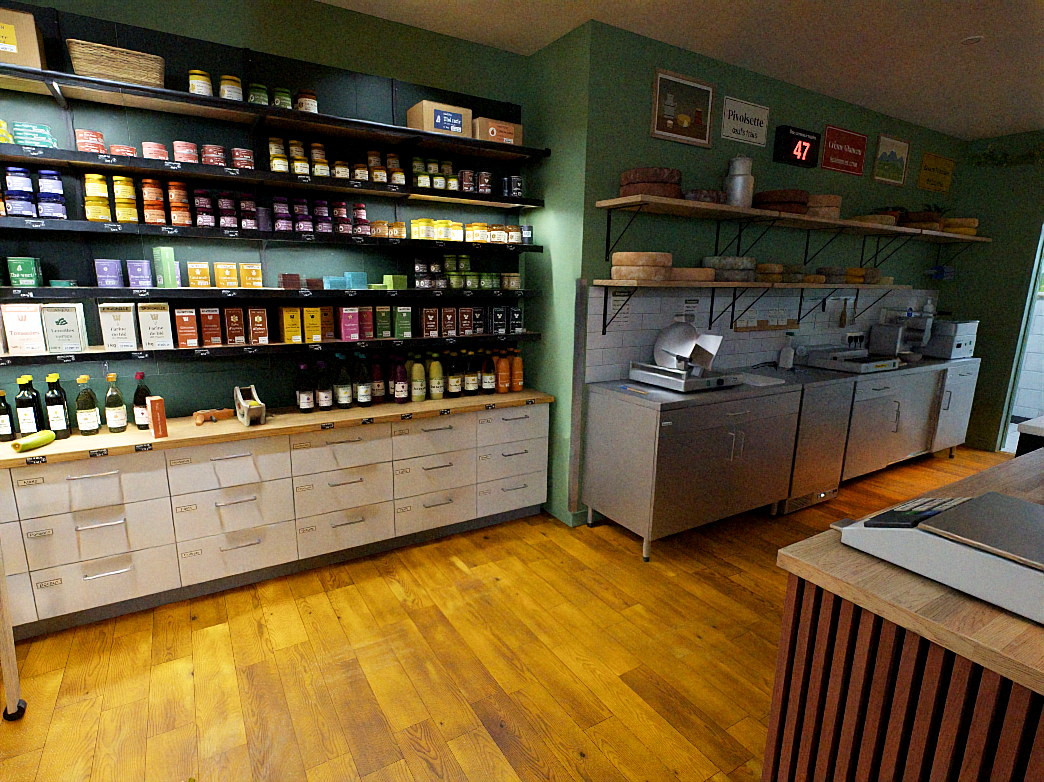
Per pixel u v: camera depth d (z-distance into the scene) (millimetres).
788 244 4015
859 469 3976
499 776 1709
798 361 4117
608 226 3130
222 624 2419
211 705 1967
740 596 2709
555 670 2174
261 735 1843
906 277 4987
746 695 2062
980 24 2810
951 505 1262
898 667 1083
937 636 985
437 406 3056
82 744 1795
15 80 2080
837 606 1176
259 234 2509
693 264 3548
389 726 1890
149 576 2440
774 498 3474
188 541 2495
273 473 2632
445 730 1877
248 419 2564
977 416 5237
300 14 2672
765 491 3407
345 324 2803
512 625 2450
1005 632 959
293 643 2304
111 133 2386
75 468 2226
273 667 2162
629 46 2980
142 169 2349
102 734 1835
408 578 2813
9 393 2375
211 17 2495
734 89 3443
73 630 2360
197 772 1703
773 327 4055
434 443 3048
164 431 2391
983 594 1038
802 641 1233
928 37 2968
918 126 4614
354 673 2137
